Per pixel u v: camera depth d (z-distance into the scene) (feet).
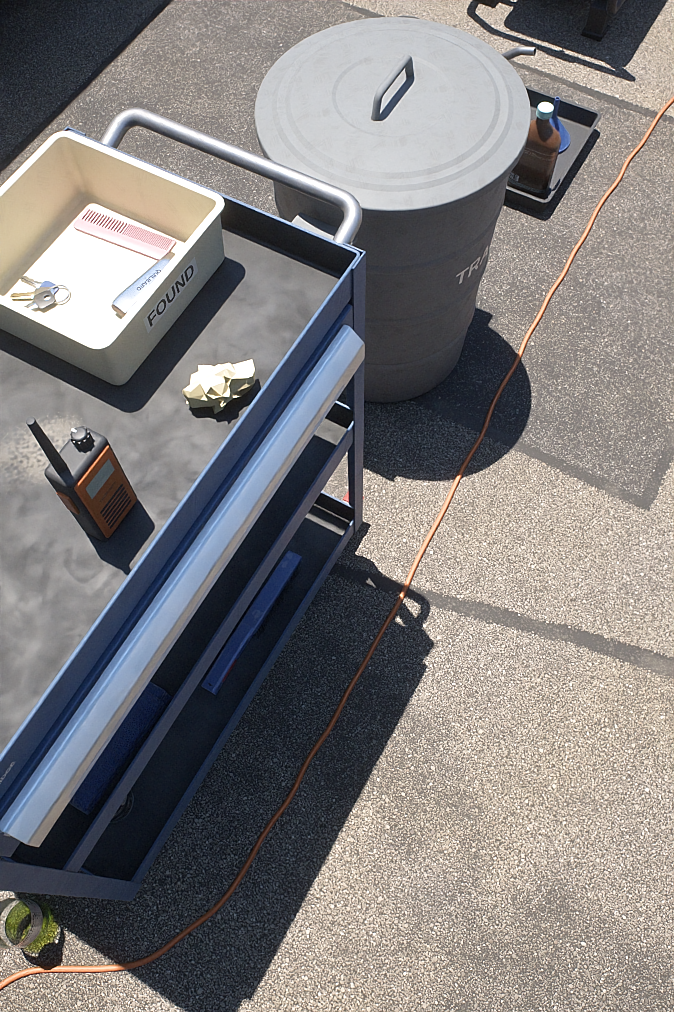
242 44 7.957
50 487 2.968
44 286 3.329
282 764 5.130
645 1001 4.567
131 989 4.629
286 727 5.225
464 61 4.693
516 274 6.724
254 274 3.364
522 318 6.537
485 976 4.630
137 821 4.599
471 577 5.629
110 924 4.769
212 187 7.179
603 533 5.751
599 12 7.683
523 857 4.885
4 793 2.526
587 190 7.097
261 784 5.082
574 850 4.897
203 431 3.056
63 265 3.382
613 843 4.910
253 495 3.042
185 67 7.831
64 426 3.074
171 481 2.970
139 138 7.444
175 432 3.056
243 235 3.450
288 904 4.798
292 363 3.058
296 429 3.153
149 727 3.699
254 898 4.815
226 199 3.330
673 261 6.756
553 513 5.821
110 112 7.590
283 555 5.257
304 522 5.352
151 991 4.624
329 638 5.464
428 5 8.157
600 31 7.819
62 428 3.071
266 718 5.250
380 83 4.613
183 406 3.103
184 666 3.825
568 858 4.879
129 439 3.046
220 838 4.955
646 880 4.823
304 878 4.855
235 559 4.045
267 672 4.916
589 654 5.392
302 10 8.155
